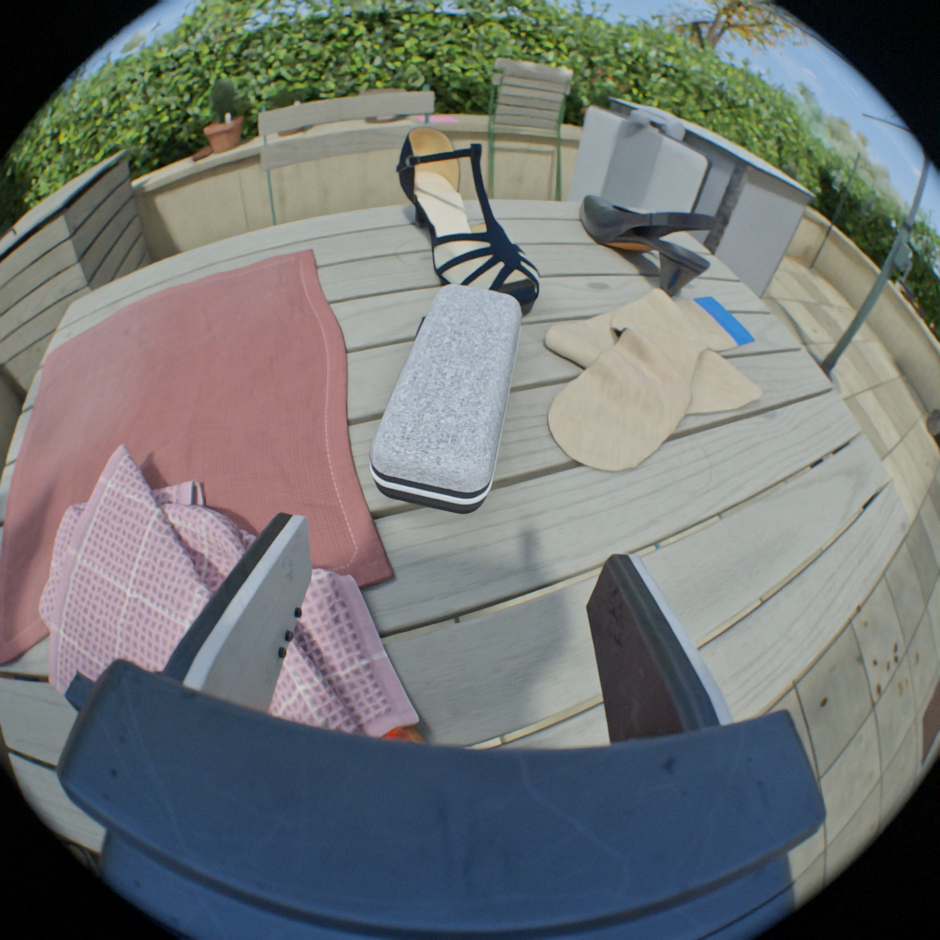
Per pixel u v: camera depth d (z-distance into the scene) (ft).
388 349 0.988
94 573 0.522
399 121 4.693
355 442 0.833
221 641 0.178
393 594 0.677
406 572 0.700
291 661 0.523
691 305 1.264
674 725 0.179
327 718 0.491
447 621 2.925
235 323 1.005
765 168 1.745
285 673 0.522
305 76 4.194
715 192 1.999
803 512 0.846
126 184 3.264
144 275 1.171
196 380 0.874
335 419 0.850
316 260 1.203
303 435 0.816
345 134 2.244
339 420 0.849
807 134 6.375
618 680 0.261
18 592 0.499
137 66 2.331
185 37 2.380
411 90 5.330
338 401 0.878
